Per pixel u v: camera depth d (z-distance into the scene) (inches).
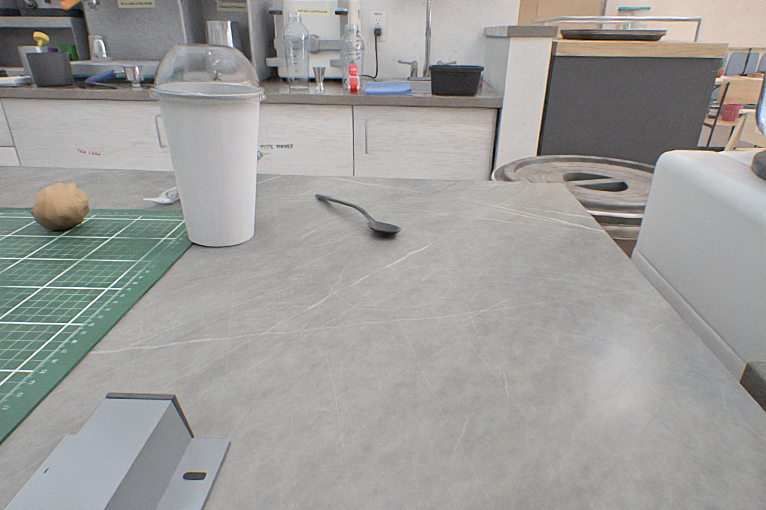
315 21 71.69
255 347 12.24
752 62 192.26
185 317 13.49
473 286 15.28
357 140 63.87
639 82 57.77
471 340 12.60
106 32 77.65
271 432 9.66
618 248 18.09
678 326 13.30
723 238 17.54
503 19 79.09
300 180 25.91
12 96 64.52
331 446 9.35
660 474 8.82
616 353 12.15
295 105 62.68
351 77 62.16
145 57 78.73
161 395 9.05
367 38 81.98
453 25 80.07
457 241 18.55
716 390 10.92
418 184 25.43
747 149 108.11
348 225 19.98
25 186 24.49
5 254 16.92
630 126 59.90
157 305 14.06
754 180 17.87
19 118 66.51
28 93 64.17
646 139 60.37
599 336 12.82
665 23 191.63
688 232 19.84
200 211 17.11
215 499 8.27
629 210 42.42
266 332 12.85
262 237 18.74
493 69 69.97
